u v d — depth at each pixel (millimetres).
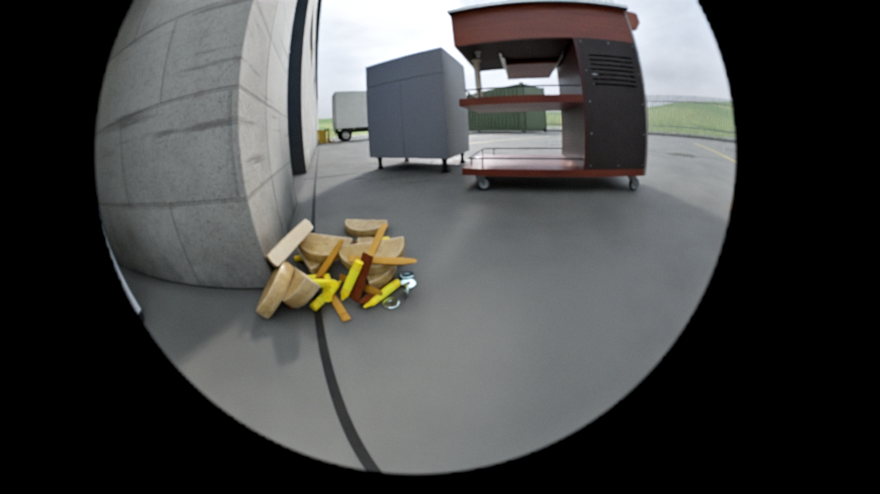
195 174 227
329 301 268
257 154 373
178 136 202
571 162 872
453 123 1447
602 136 637
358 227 577
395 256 355
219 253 247
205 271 223
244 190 279
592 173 675
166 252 167
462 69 1686
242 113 286
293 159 1591
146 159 151
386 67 1517
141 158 141
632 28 452
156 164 170
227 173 262
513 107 999
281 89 675
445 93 1324
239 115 272
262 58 387
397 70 1471
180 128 204
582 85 654
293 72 1520
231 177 266
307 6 1475
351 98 10661
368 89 1628
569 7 601
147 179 152
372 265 333
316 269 372
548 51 850
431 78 1348
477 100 891
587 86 643
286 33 664
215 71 232
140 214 128
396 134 1542
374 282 327
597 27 555
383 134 1602
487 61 1117
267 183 429
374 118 1629
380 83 1562
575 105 786
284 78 730
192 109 216
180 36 166
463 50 953
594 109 642
